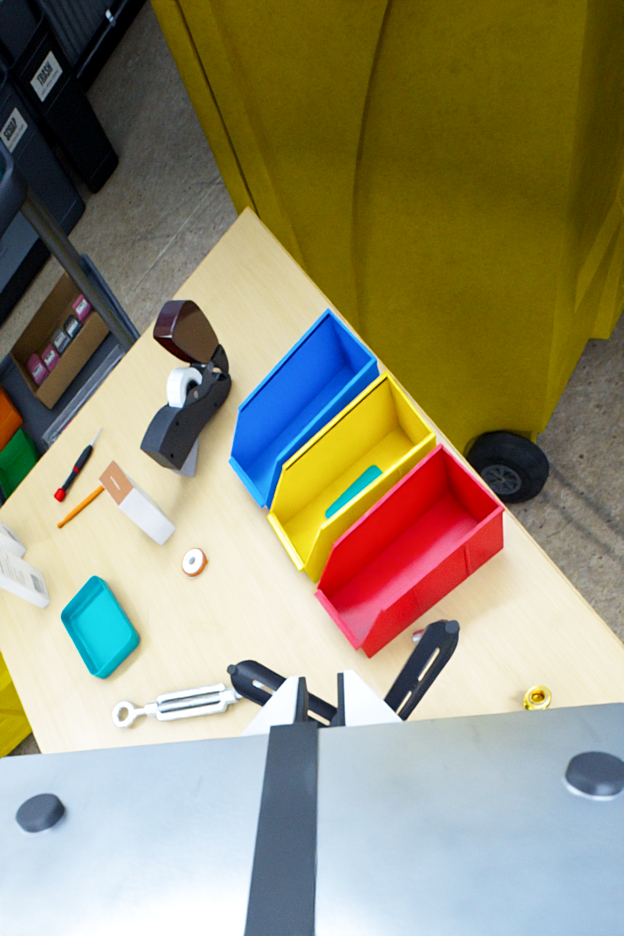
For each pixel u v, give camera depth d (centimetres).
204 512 74.7
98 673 78.5
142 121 194.5
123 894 5.5
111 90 203.3
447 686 58.2
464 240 78.8
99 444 85.1
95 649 82.0
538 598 54.8
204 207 178.3
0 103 173.3
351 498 64.3
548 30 55.5
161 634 76.7
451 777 5.9
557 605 53.9
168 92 189.5
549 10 54.2
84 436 86.8
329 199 80.1
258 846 5.5
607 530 118.9
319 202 81.2
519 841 5.1
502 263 79.5
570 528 122.2
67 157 212.4
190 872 5.5
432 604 59.0
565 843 5.0
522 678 54.9
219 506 73.6
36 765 7.4
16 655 90.7
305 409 68.1
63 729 84.4
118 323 104.8
